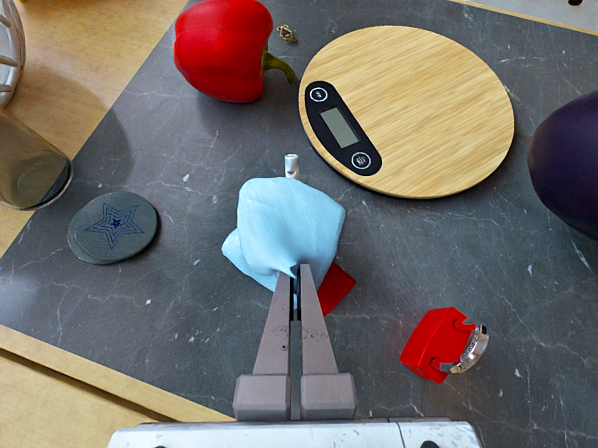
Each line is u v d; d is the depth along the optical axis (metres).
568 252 0.238
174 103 0.283
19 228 0.235
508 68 0.310
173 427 0.091
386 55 0.288
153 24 0.322
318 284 0.180
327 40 0.318
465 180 0.240
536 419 0.195
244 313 0.215
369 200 0.250
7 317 0.210
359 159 0.244
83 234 0.216
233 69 0.234
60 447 0.184
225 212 0.243
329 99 0.266
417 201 0.251
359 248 0.235
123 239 0.221
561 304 0.223
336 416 0.101
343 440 0.087
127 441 0.086
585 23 1.097
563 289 0.227
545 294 0.225
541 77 0.306
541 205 0.252
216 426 0.091
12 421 0.189
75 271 0.223
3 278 0.220
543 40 0.326
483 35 0.327
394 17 0.334
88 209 0.223
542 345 0.212
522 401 0.199
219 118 0.278
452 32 0.328
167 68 0.299
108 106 0.281
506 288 0.226
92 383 0.198
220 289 0.221
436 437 0.088
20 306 0.213
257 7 0.229
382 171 0.241
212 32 0.227
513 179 0.261
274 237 0.172
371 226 0.242
